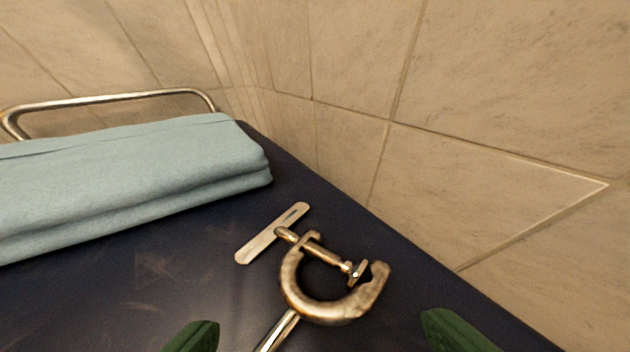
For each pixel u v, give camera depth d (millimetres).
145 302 162
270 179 283
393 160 299
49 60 439
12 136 443
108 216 207
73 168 215
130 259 197
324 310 129
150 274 183
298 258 168
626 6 103
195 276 178
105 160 229
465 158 210
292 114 520
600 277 167
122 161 226
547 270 199
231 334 139
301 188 282
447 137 216
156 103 586
